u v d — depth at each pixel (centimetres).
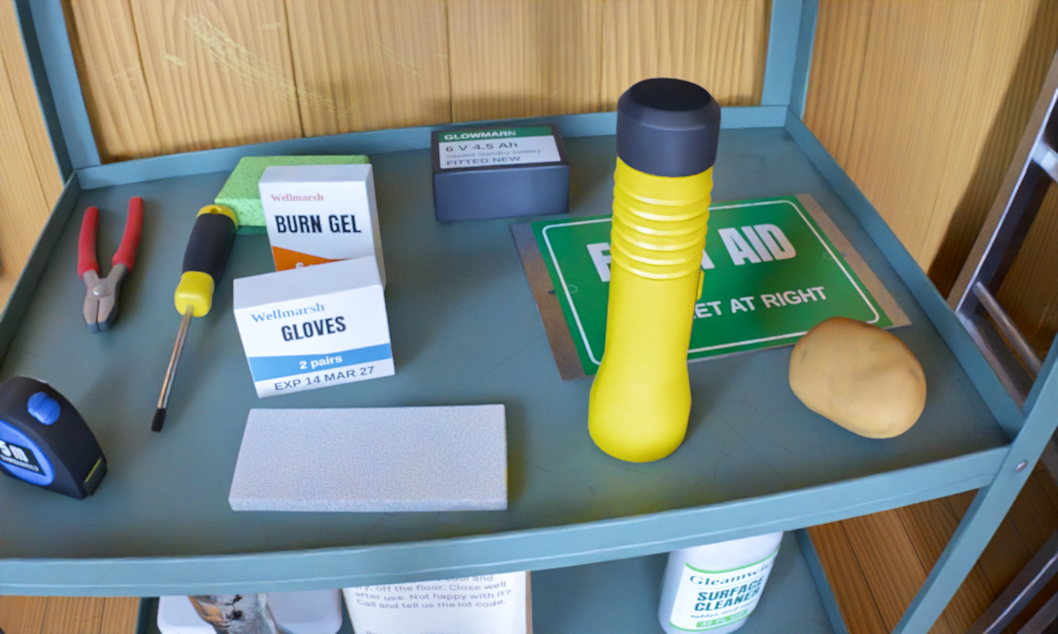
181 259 63.3
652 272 39.3
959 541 48.3
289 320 48.5
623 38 73.8
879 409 43.5
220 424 49.9
